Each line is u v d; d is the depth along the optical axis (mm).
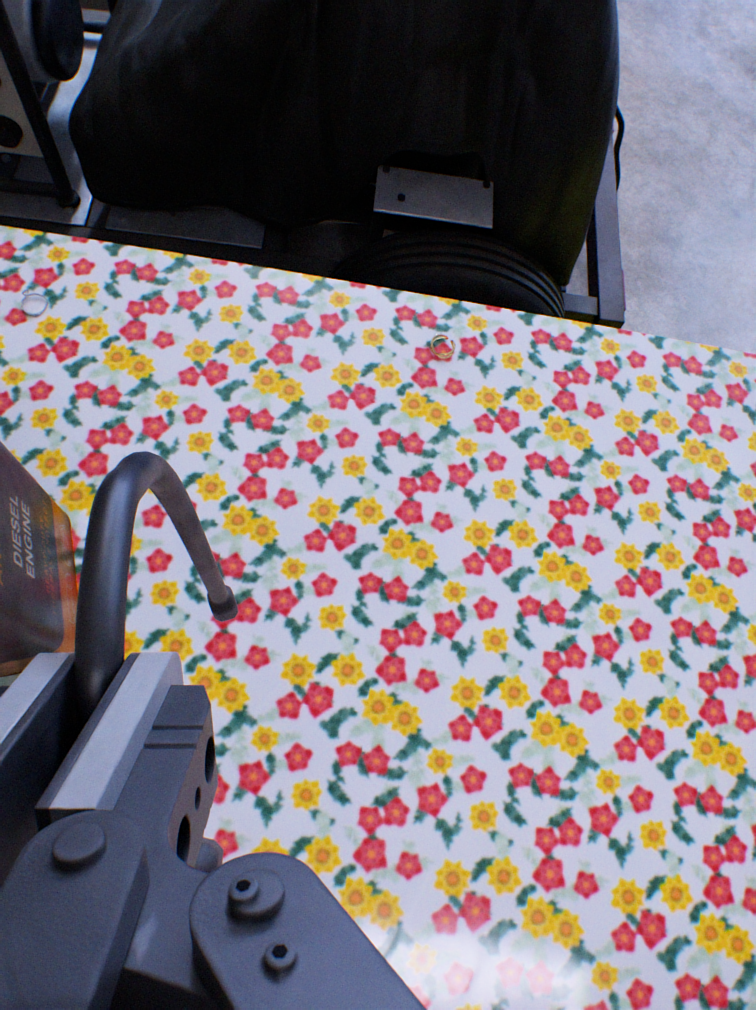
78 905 62
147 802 82
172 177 1082
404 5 831
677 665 499
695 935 438
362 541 504
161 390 527
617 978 424
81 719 102
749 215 1721
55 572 426
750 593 524
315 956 57
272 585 486
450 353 559
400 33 849
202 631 470
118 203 1136
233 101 967
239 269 573
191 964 62
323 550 499
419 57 859
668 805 464
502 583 505
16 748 86
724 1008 425
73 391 519
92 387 522
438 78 881
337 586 491
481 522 520
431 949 419
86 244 565
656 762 473
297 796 441
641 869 448
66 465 499
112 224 1179
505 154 978
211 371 538
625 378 579
